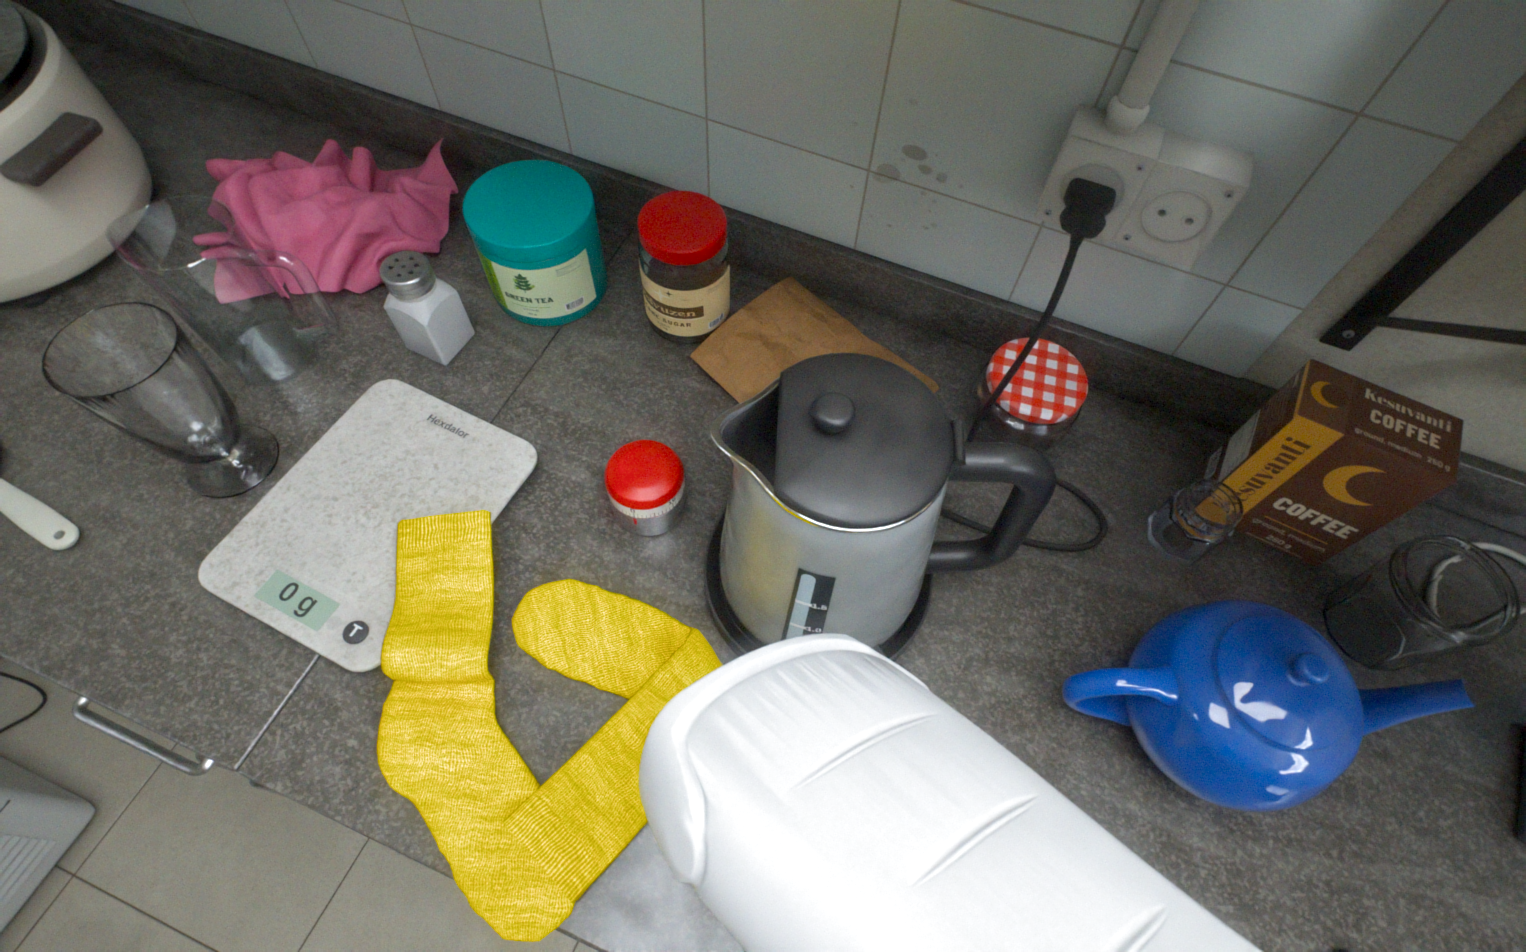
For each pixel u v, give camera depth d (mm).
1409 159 496
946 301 730
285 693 566
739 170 710
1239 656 492
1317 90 484
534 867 513
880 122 617
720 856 200
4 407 667
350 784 539
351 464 640
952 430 452
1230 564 664
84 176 688
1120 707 563
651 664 575
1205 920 186
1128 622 632
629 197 779
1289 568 665
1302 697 475
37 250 681
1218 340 661
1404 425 558
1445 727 605
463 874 509
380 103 807
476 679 555
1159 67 490
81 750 1363
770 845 194
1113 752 581
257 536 605
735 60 621
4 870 1173
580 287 720
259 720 556
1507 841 567
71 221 690
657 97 680
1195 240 557
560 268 687
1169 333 675
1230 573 660
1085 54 519
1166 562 661
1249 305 623
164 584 600
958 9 526
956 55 552
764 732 222
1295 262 580
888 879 183
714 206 667
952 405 728
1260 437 606
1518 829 565
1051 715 591
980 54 545
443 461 647
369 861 1306
